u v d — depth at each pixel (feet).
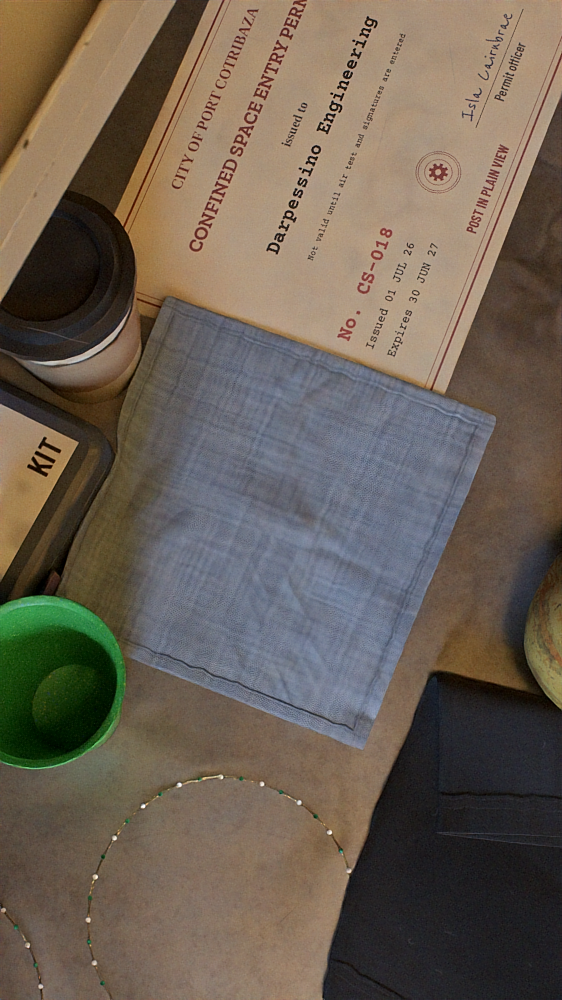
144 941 3.041
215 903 3.051
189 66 3.434
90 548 3.184
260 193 3.363
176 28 3.458
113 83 1.735
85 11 1.719
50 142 1.656
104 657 2.991
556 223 3.322
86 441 3.071
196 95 3.418
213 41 3.444
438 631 3.146
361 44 3.427
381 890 3.026
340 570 3.177
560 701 2.944
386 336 3.282
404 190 3.350
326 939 3.027
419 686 3.124
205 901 3.053
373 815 3.065
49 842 3.090
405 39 3.426
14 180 1.619
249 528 3.204
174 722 3.130
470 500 3.201
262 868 3.061
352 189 3.356
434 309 3.290
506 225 3.323
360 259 3.321
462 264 3.308
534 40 3.412
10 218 1.650
